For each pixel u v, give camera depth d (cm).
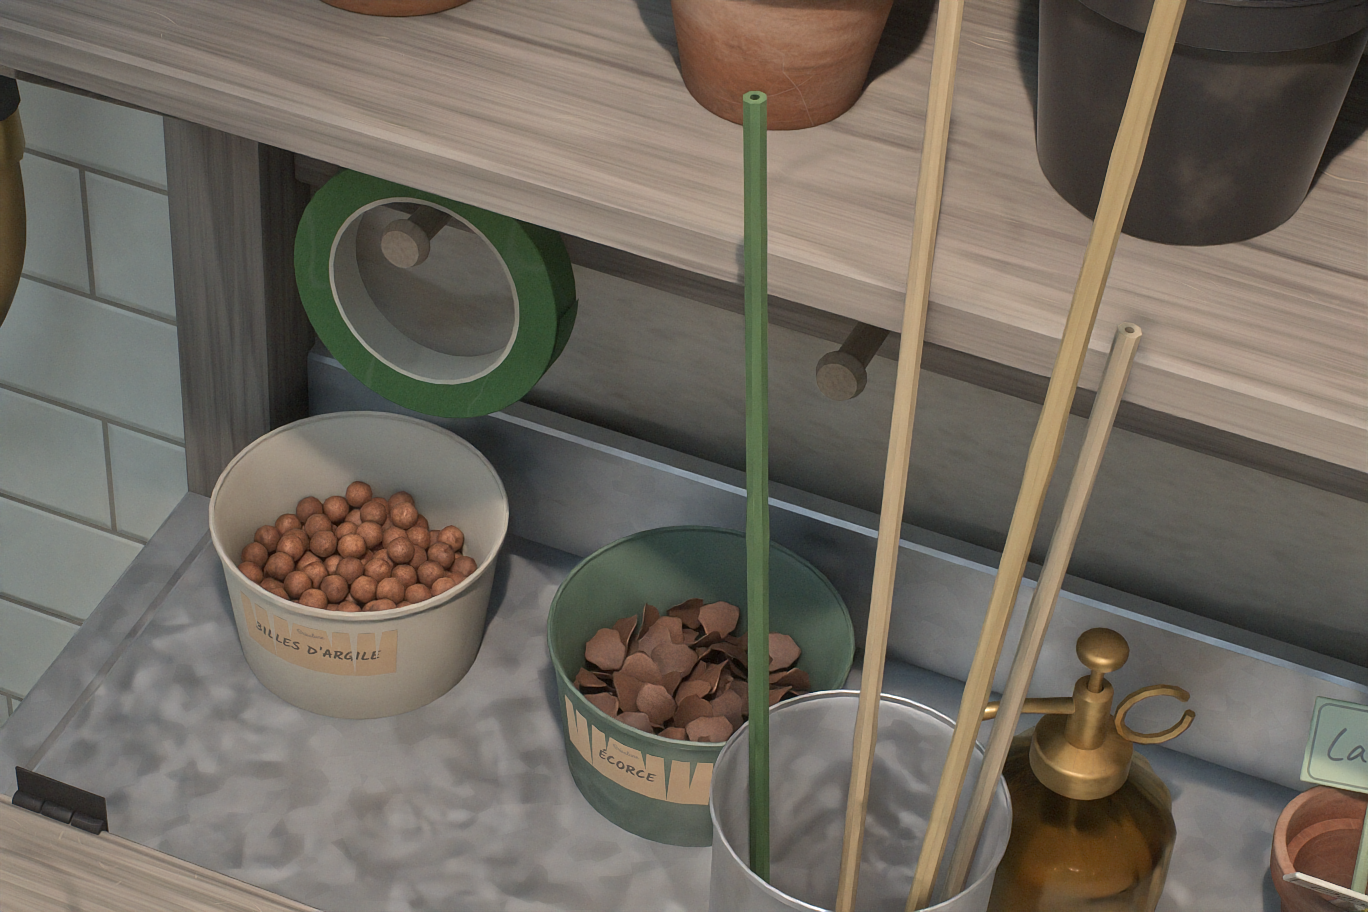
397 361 127.4
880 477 133.3
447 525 135.9
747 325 92.9
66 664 132.2
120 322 144.3
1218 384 94.4
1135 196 98.0
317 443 134.4
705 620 131.3
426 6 105.8
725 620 131.5
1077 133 98.0
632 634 131.6
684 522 134.6
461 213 122.1
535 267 122.1
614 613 130.9
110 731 129.5
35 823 123.4
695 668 130.4
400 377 127.4
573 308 124.2
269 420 135.6
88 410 149.0
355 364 127.9
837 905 111.3
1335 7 91.9
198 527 138.8
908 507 133.8
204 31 104.8
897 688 133.8
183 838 125.5
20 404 150.7
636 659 129.0
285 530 134.4
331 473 135.5
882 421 131.3
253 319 132.0
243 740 129.6
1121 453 127.4
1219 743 130.5
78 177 139.4
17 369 149.1
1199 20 91.7
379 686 129.2
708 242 98.7
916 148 102.1
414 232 120.5
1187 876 126.9
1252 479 125.6
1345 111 105.0
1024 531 87.2
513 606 136.2
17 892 120.8
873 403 130.9
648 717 127.8
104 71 104.2
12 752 128.4
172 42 104.2
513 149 100.9
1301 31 92.1
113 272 142.3
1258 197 97.9
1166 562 130.1
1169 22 73.7
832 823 110.6
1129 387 95.7
